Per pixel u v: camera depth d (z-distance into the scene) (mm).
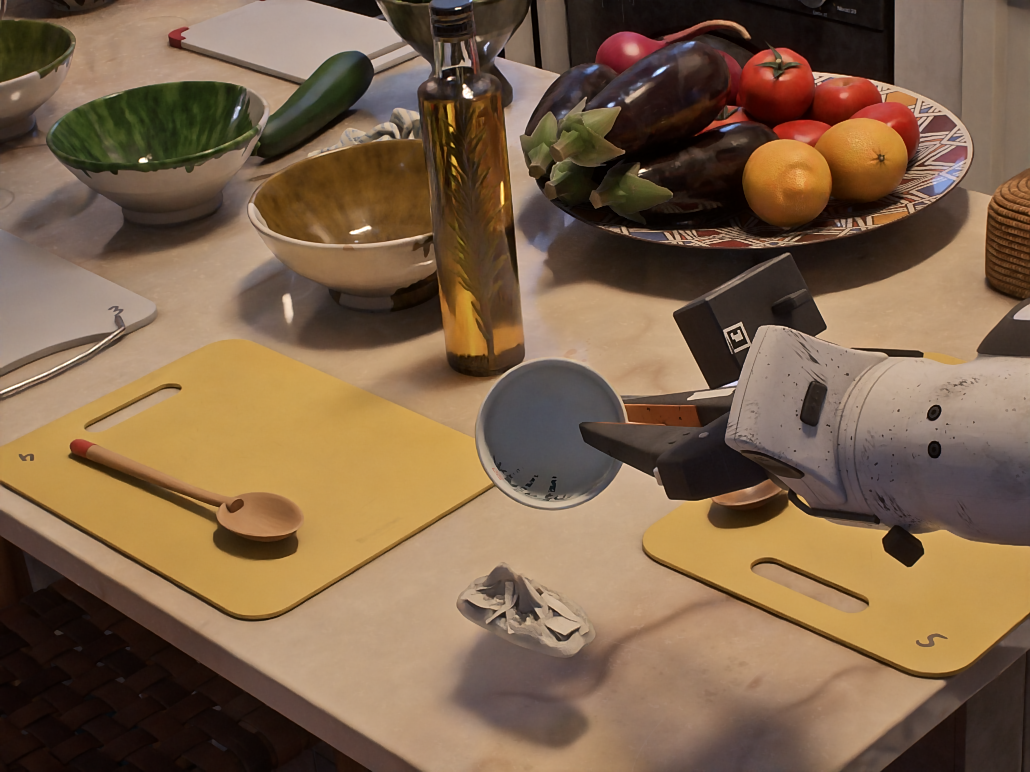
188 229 1878
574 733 1215
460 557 1384
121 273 1809
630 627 1300
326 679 1280
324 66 2065
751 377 1032
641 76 1697
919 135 1780
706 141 1729
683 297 1681
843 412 1038
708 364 1099
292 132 1996
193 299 1753
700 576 1335
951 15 2650
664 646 1281
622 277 1722
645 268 1732
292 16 2331
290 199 1756
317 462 1497
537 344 1633
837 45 2864
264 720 1698
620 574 1351
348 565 1379
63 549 1438
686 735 1205
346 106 2064
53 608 1867
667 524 1389
